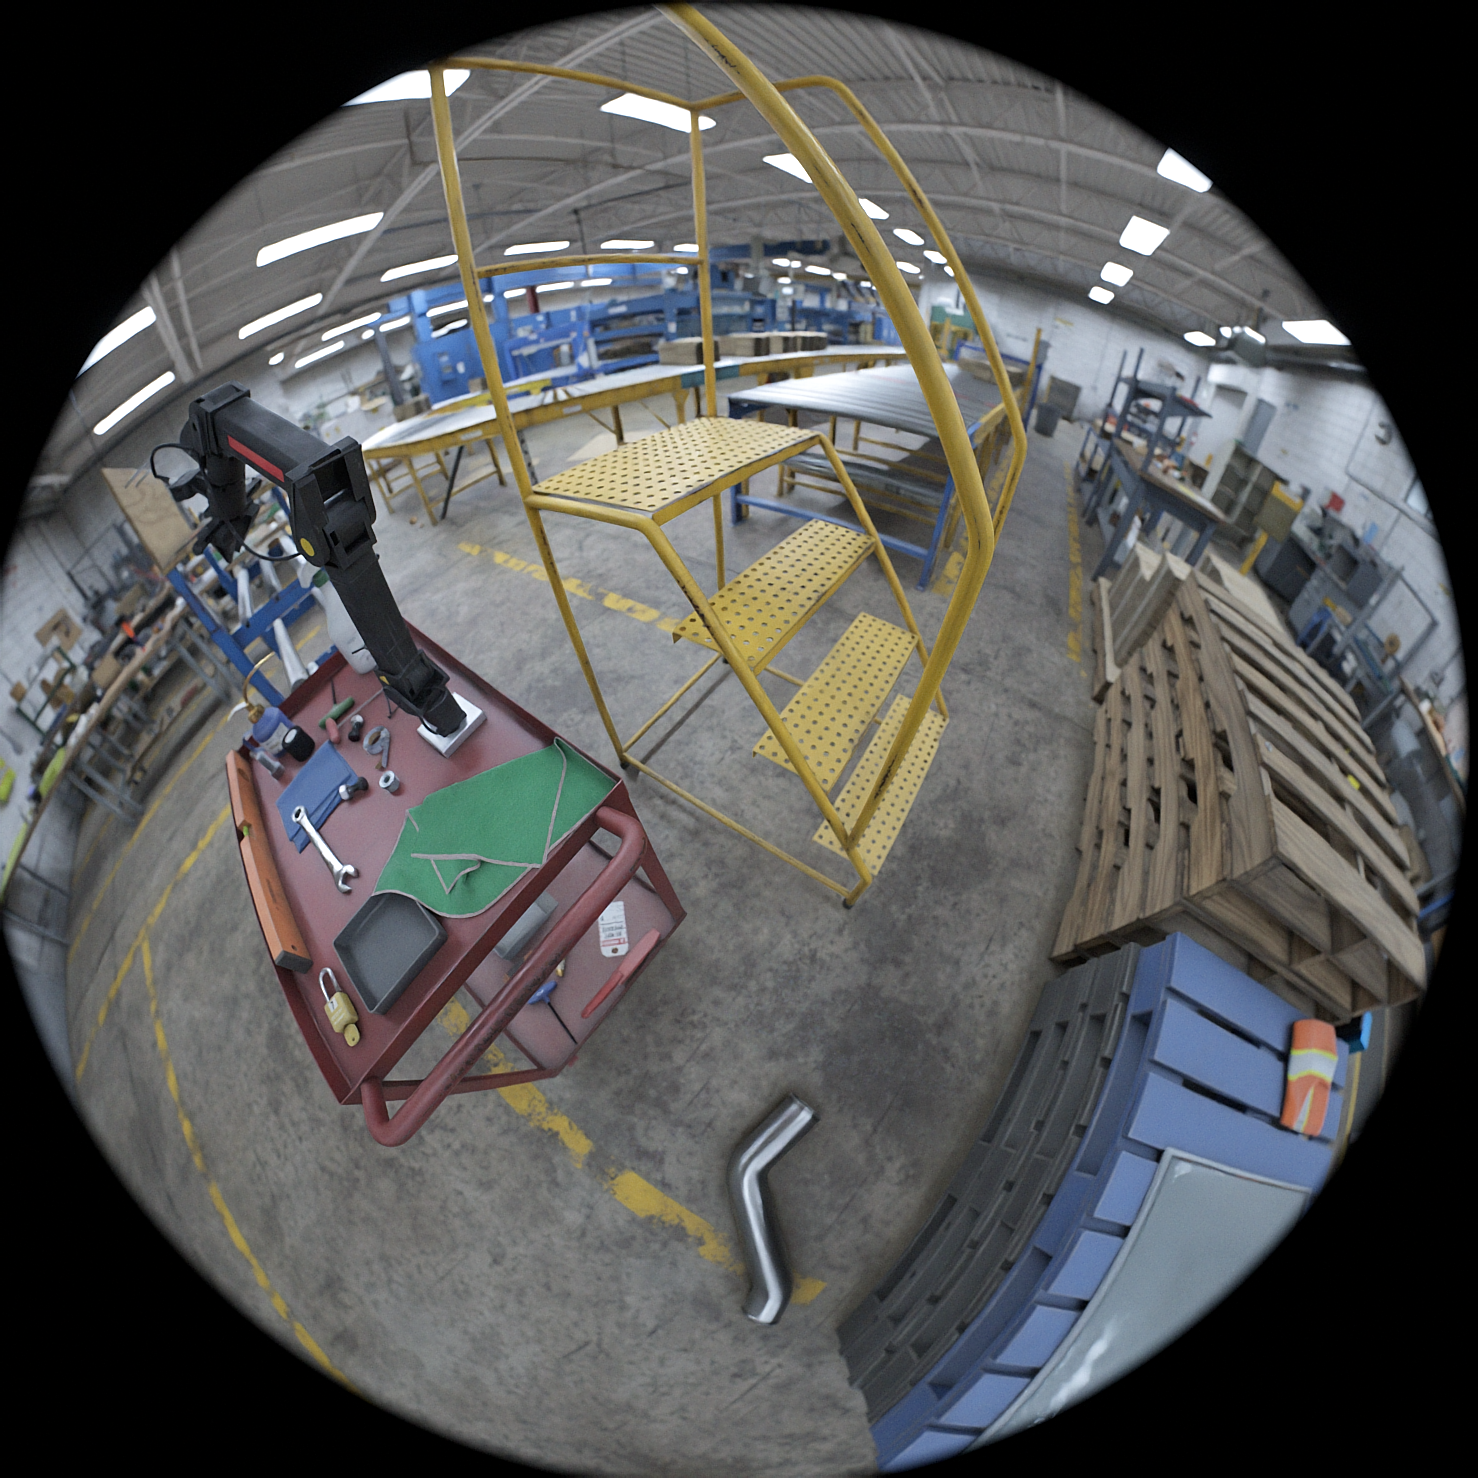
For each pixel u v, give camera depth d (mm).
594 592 2213
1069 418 7786
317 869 485
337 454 265
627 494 669
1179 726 852
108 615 2515
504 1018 329
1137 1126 366
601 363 5513
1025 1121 678
